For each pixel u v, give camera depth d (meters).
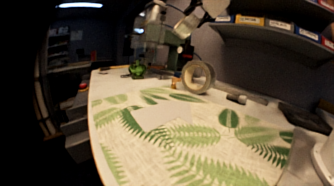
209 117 0.198
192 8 0.243
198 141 0.130
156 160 0.088
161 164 0.085
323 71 0.277
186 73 0.327
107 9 1.249
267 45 0.443
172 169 0.083
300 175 0.053
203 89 0.302
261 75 0.519
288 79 0.430
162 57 0.953
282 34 0.264
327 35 0.193
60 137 0.367
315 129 0.157
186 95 0.295
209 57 0.680
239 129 0.169
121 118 0.137
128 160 0.076
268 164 0.093
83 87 0.233
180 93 0.304
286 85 0.443
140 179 0.062
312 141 0.106
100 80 0.301
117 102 0.180
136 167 0.072
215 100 0.298
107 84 0.273
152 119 0.155
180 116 0.181
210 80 0.286
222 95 0.358
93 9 0.945
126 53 2.578
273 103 0.373
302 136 0.126
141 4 1.144
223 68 0.643
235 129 0.168
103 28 1.823
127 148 0.090
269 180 0.070
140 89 0.284
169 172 0.079
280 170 0.080
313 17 0.180
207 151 0.115
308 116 0.264
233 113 0.229
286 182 0.052
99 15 1.359
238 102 0.289
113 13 1.569
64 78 0.961
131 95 0.228
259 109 0.281
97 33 1.723
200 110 0.221
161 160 0.090
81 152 0.078
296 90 0.410
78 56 1.430
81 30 1.179
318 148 0.075
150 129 0.132
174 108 0.206
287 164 0.078
